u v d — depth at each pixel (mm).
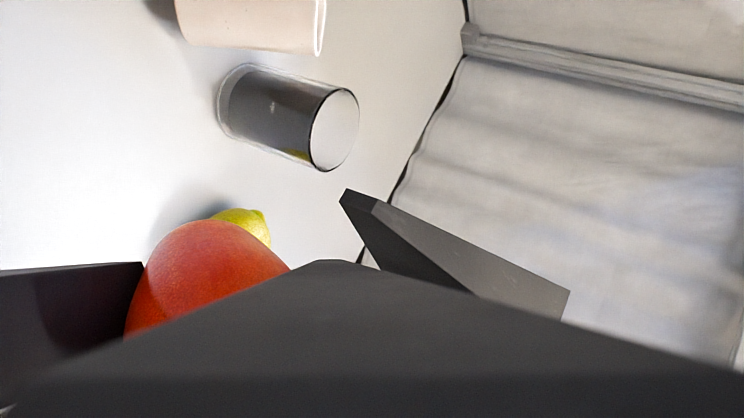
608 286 758
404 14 732
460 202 880
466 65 979
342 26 610
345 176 740
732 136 787
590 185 819
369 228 154
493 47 934
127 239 440
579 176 828
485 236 842
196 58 439
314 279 55
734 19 701
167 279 88
